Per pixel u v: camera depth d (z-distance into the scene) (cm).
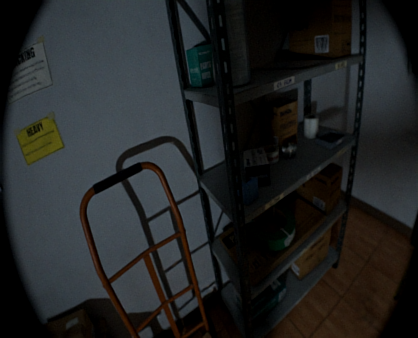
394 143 144.0
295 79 69.7
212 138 107.9
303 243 108.9
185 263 120.9
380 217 169.5
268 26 107.7
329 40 85.5
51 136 70.1
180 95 92.9
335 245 163.3
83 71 70.7
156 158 94.8
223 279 143.4
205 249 126.4
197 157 102.4
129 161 88.7
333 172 115.3
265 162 86.6
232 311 125.8
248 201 78.4
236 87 65.5
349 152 185.5
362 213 183.4
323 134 111.9
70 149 75.0
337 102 162.2
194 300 133.8
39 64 61.8
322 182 116.9
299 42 101.1
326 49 88.3
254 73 86.8
